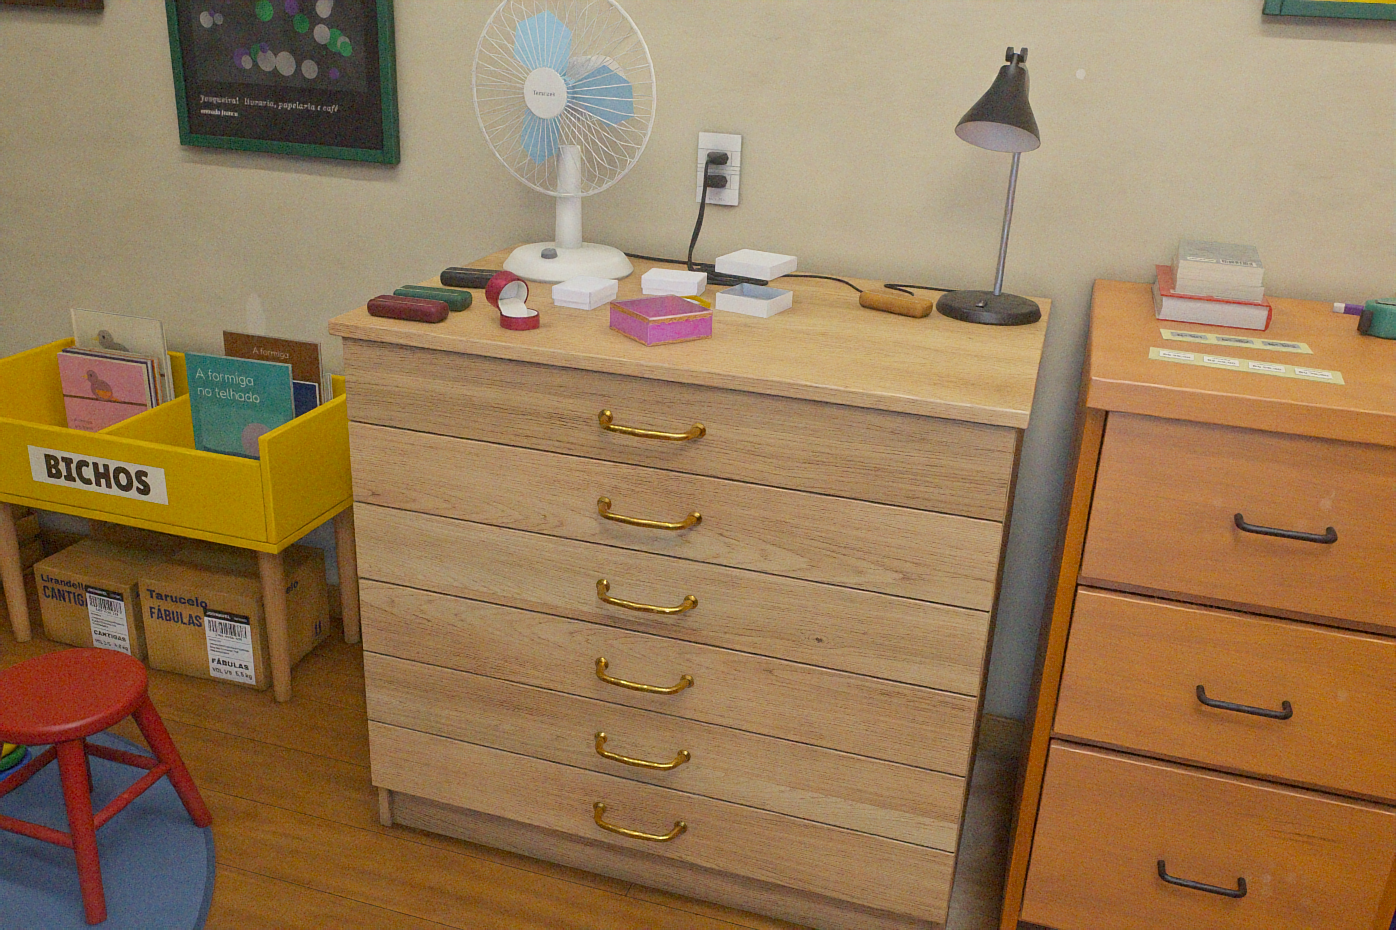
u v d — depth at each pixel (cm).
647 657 172.2
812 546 158.5
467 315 172.9
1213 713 154.3
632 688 169.0
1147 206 189.3
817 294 193.8
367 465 175.4
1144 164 187.4
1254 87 179.4
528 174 198.8
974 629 155.6
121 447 218.6
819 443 153.4
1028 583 216.1
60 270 257.3
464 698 184.7
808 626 162.7
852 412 150.7
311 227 235.4
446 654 182.8
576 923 182.5
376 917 181.9
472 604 178.2
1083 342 199.2
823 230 205.8
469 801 191.5
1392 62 173.2
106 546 255.0
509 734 184.4
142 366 240.8
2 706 175.6
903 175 198.8
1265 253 186.6
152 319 244.2
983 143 176.4
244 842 196.2
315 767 215.4
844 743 167.2
